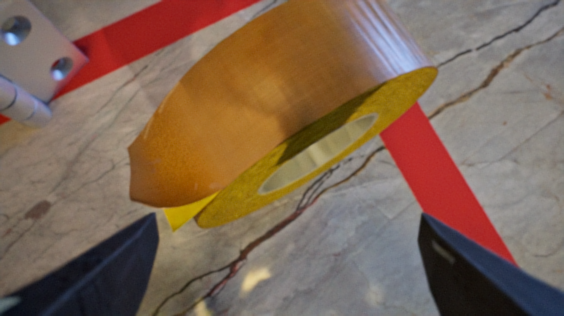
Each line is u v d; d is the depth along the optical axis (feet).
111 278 0.321
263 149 0.466
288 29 0.481
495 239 0.846
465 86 0.924
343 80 0.468
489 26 0.957
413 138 0.896
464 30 0.955
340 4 0.508
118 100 0.923
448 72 0.932
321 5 0.499
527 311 0.254
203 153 0.504
